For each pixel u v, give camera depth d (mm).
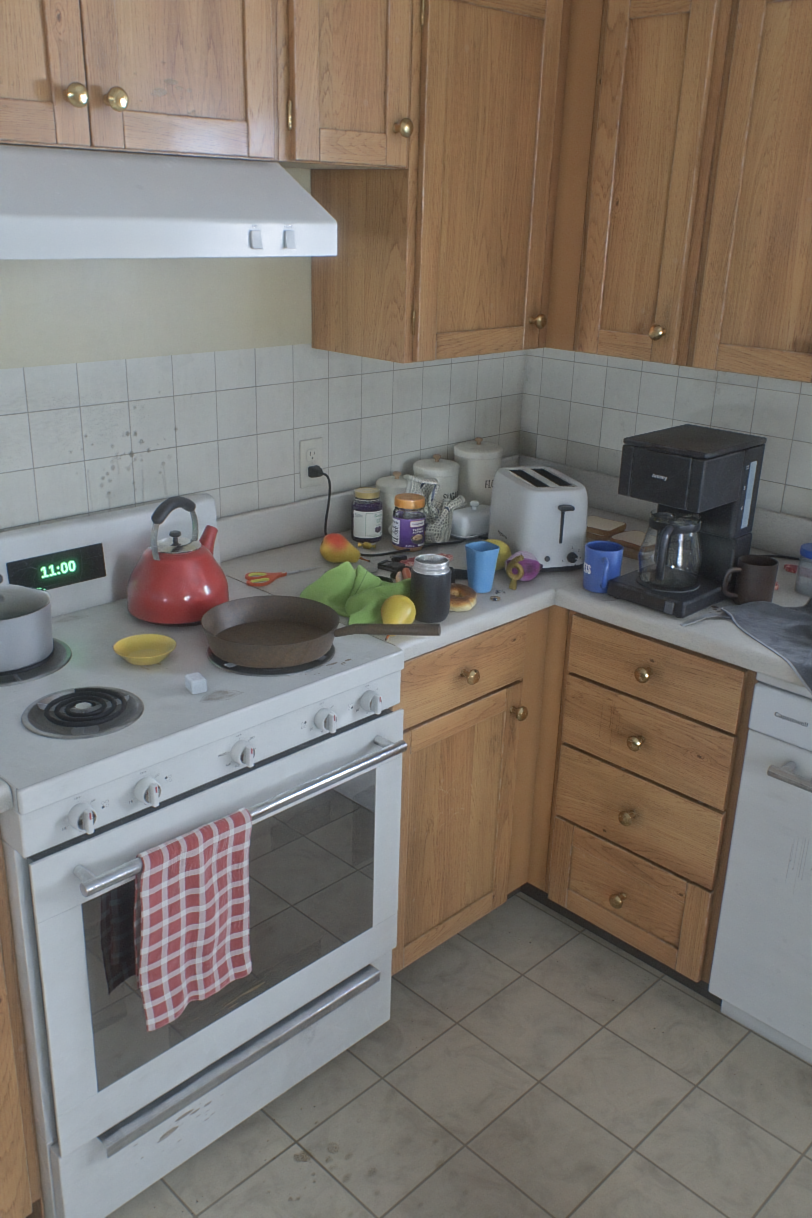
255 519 2470
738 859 2192
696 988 2479
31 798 1499
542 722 2521
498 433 3047
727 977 2283
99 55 1626
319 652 1895
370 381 2640
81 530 2102
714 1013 2421
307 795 1811
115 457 2194
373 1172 2002
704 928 2304
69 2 1575
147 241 1609
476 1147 2061
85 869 1573
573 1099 2177
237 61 1798
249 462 2442
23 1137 1730
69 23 1582
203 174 1772
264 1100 2067
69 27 1584
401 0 1996
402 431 2768
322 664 1909
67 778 1532
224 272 2259
